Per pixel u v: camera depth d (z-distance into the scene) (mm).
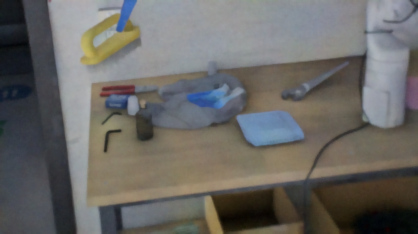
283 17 1722
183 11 1671
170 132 1348
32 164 2731
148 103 1448
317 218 1691
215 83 1565
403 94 1303
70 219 1817
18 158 2795
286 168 1170
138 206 1855
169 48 1701
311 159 1199
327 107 1433
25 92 3591
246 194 1837
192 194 1181
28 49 4422
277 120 1321
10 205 2419
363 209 1769
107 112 1475
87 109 1724
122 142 1315
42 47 1629
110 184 1150
